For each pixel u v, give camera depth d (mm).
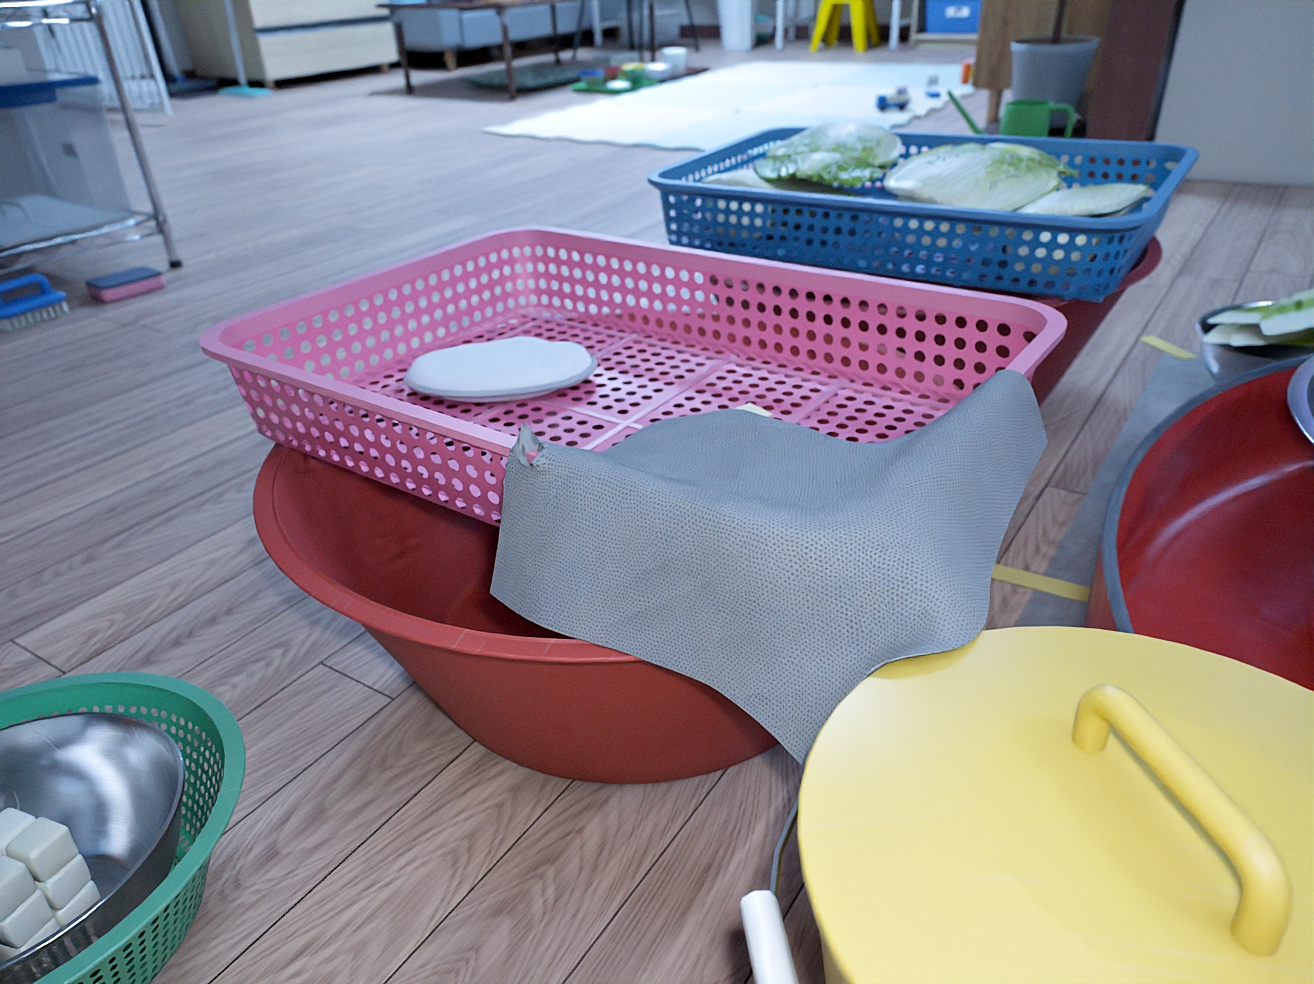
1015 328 711
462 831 664
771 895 368
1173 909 296
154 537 1020
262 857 654
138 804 648
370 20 4483
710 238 1123
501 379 774
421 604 832
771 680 471
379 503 825
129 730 640
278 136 3192
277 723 765
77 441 1231
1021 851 315
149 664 837
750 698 479
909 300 752
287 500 690
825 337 901
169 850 573
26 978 505
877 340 779
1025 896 301
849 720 380
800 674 463
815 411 754
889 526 451
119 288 1726
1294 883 303
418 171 2624
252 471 1140
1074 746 354
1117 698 330
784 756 710
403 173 2608
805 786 353
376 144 3004
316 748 739
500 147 2884
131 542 1013
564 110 3453
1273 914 274
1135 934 289
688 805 674
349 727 757
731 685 486
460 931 598
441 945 590
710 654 488
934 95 3231
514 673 559
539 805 680
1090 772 343
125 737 644
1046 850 315
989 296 720
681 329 889
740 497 495
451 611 870
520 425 749
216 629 876
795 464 564
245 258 1939
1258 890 275
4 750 638
